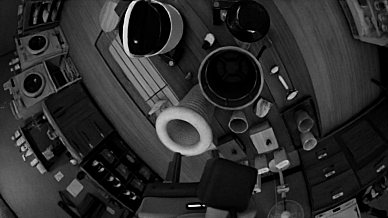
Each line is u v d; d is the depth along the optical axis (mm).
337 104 934
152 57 529
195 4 389
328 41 740
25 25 730
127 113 1832
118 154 2328
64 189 1227
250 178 55
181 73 528
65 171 1384
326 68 852
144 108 1681
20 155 792
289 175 1418
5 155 529
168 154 1986
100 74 1654
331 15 615
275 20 341
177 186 130
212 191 52
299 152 1191
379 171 297
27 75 945
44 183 986
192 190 123
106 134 1899
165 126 348
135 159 2259
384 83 500
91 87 1853
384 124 440
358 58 641
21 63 816
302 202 995
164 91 952
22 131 862
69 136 1382
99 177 1780
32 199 673
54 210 898
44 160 1147
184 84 547
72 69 1705
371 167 396
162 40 332
